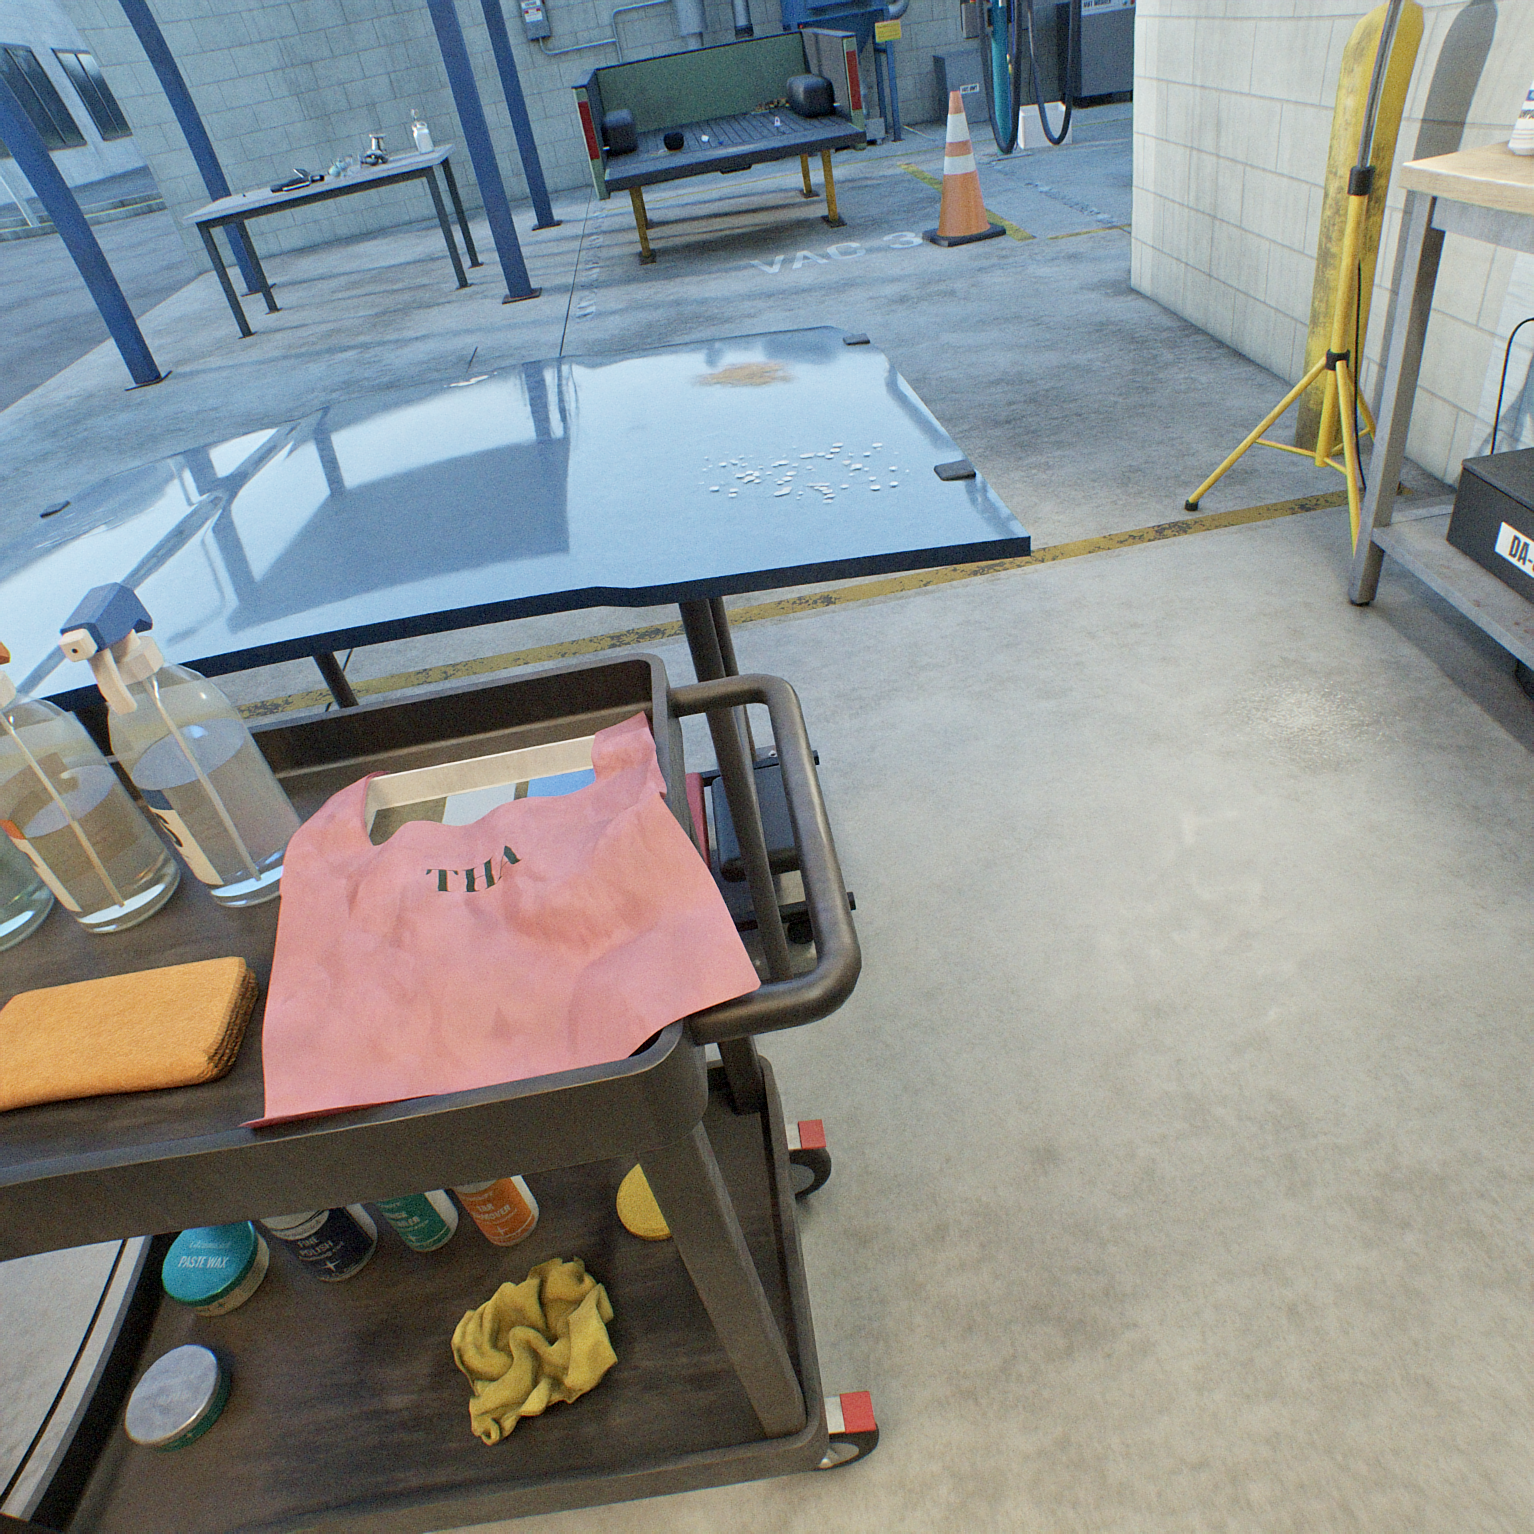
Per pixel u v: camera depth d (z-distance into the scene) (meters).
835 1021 1.599
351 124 8.605
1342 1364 1.114
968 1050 1.522
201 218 5.951
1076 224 5.309
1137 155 3.964
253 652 0.957
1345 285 2.189
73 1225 0.594
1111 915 1.680
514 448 1.337
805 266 5.444
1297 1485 1.036
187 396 5.457
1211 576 2.439
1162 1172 1.332
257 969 0.743
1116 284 4.373
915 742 2.116
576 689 0.921
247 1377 1.104
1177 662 2.193
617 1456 0.994
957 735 2.113
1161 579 2.462
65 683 0.972
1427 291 1.828
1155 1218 1.286
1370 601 2.260
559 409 1.461
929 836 1.890
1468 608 1.872
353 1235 1.166
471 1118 0.569
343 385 5.036
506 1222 1.158
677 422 1.374
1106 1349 1.173
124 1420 1.088
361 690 2.638
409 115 8.625
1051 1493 1.066
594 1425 1.021
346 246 8.748
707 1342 1.072
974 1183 1.361
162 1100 0.659
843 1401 1.055
